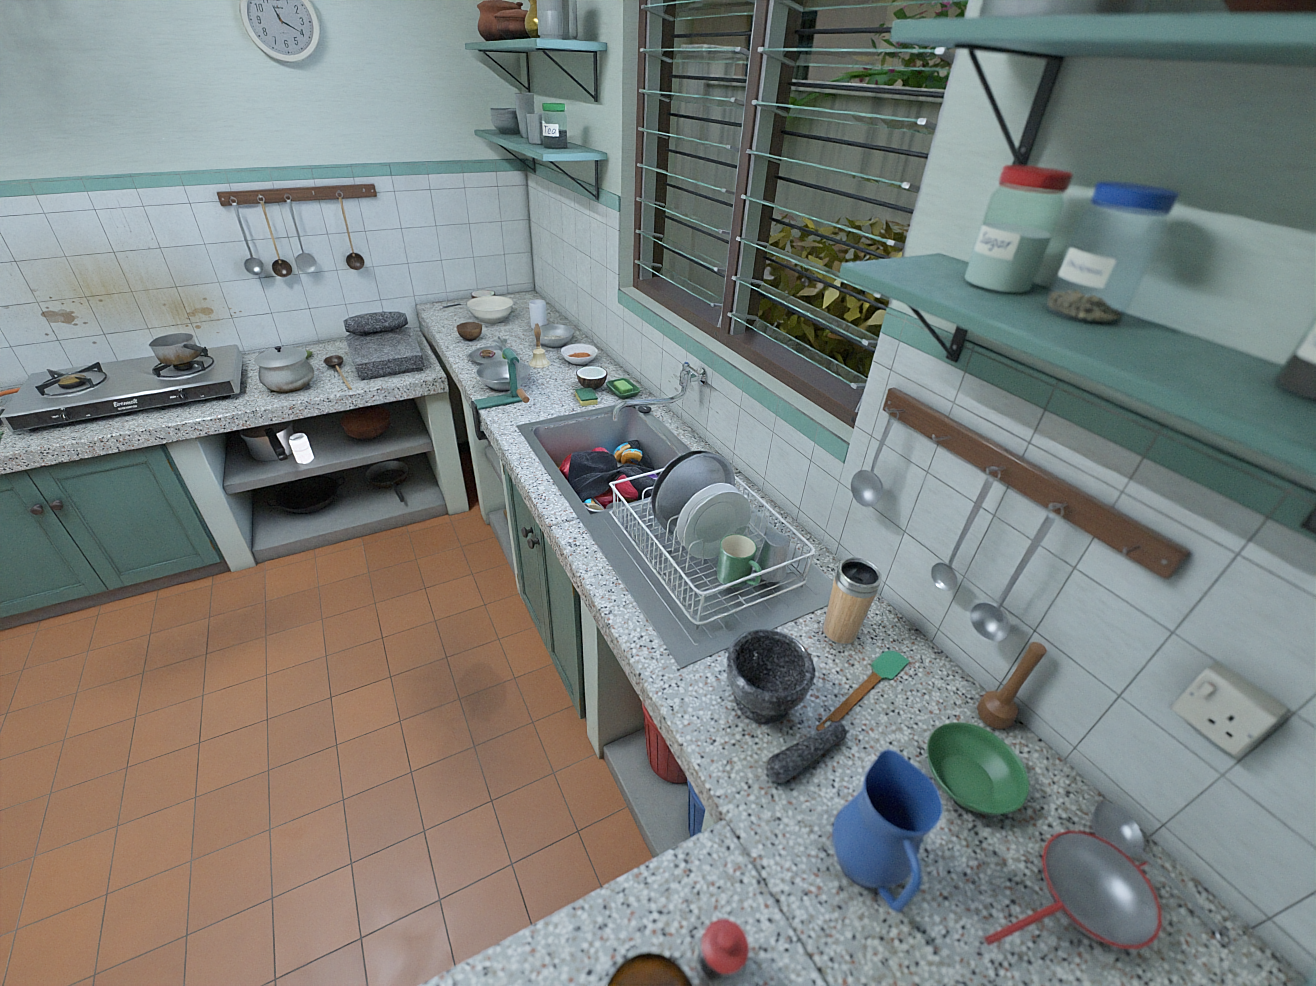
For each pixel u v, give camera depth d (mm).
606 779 1836
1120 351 648
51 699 1956
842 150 3625
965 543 1095
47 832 1617
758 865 867
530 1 1836
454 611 2368
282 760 1833
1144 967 771
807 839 899
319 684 2064
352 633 2255
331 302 2593
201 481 2228
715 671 1147
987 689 1131
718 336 1751
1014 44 642
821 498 1431
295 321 2565
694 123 4786
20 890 1496
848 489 1339
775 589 1329
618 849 1670
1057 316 739
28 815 1650
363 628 2277
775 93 1366
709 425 1812
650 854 1663
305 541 2584
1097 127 754
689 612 1265
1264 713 711
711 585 1298
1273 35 441
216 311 2404
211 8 1931
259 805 1717
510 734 1945
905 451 1167
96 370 2145
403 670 2129
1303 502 659
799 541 1477
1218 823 820
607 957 766
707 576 1354
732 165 1635
